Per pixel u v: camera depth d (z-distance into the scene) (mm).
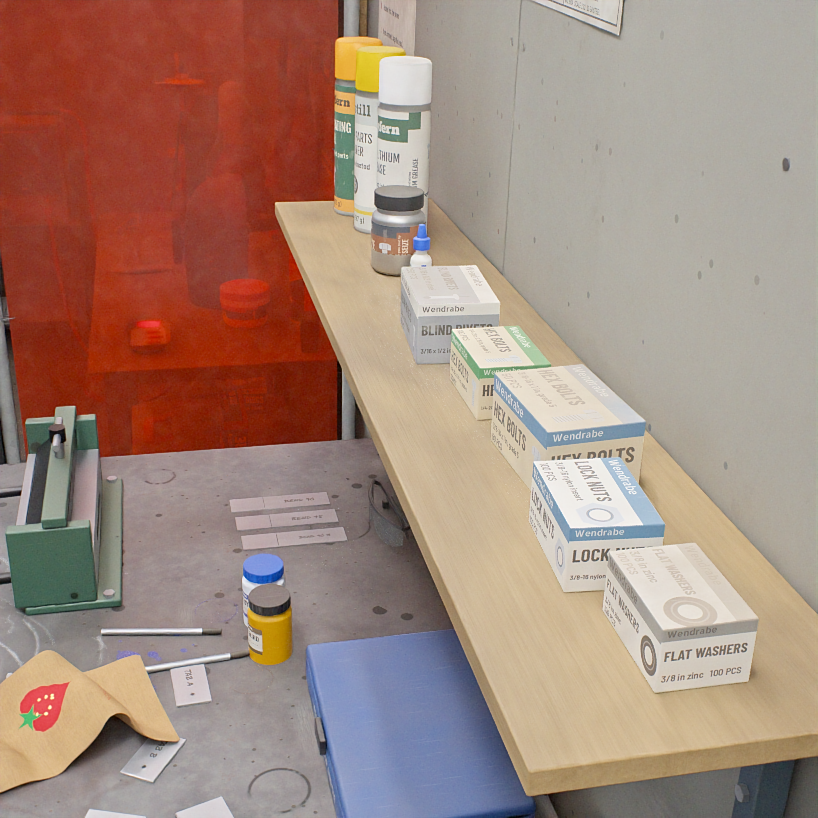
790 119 752
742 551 817
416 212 1340
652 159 959
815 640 723
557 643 712
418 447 952
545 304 1245
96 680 1366
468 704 1269
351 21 2026
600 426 855
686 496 889
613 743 631
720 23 833
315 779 1229
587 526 744
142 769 1231
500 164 1371
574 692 669
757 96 790
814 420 747
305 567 1605
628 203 1013
